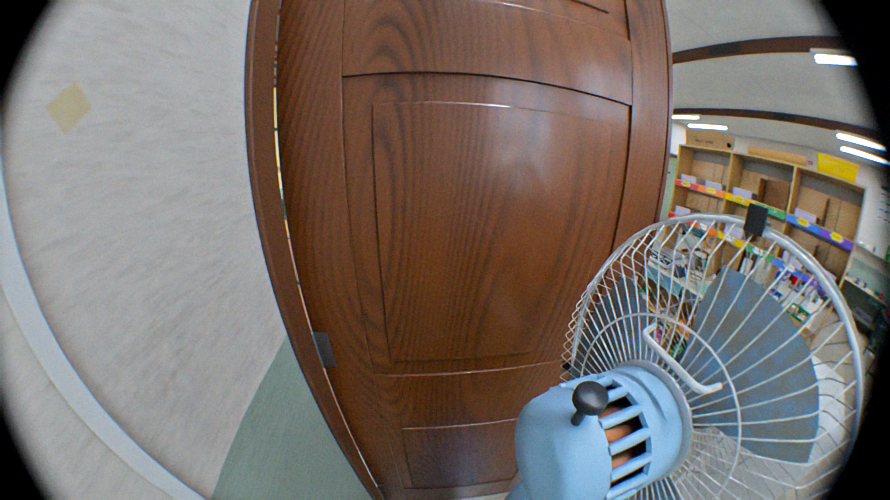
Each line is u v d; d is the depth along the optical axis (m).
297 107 0.288
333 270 0.383
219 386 0.173
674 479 0.671
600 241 0.401
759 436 0.063
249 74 0.202
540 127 0.322
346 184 0.341
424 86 0.298
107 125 0.064
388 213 0.358
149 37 0.070
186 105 0.132
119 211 0.085
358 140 0.320
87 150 0.053
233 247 0.224
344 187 0.337
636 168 0.347
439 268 0.395
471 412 0.547
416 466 0.667
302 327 0.370
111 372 0.067
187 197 0.153
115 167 0.078
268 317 0.289
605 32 0.259
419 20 0.255
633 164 0.344
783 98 0.980
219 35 0.142
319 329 0.425
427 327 0.437
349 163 0.331
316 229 0.356
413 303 0.416
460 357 0.471
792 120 1.104
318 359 0.422
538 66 0.286
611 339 0.269
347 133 0.315
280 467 0.232
